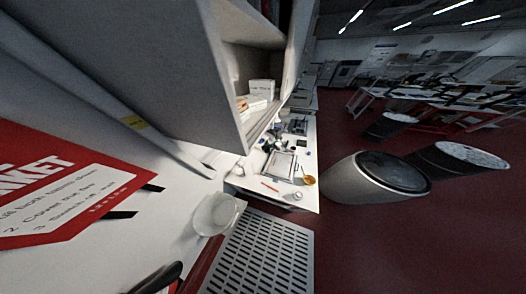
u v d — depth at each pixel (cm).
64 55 17.9
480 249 97.2
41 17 13.1
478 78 340.0
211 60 10.8
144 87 18.2
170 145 36.4
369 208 124.7
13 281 20.4
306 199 77.0
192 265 84.5
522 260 91.8
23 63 15.3
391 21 398.9
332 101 444.3
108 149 26.4
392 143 220.2
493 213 119.7
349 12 446.4
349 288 81.3
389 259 92.9
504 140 225.1
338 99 465.8
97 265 31.1
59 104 19.4
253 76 80.0
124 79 18.1
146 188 33.4
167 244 53.6
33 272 22.0
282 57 93.9
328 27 495.7
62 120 20.1
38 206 18.0
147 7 8.9
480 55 432.2
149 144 34.0
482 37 400.9
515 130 255.6
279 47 70.8
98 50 14.6
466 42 419.0
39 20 13.6
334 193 111.0
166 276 45.9
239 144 24.5
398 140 228.2
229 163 91.4
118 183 26.4
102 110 21.8
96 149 24.8
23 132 15.4
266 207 126.5
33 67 15.4
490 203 127.9
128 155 30.2
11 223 16.4
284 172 92.3
